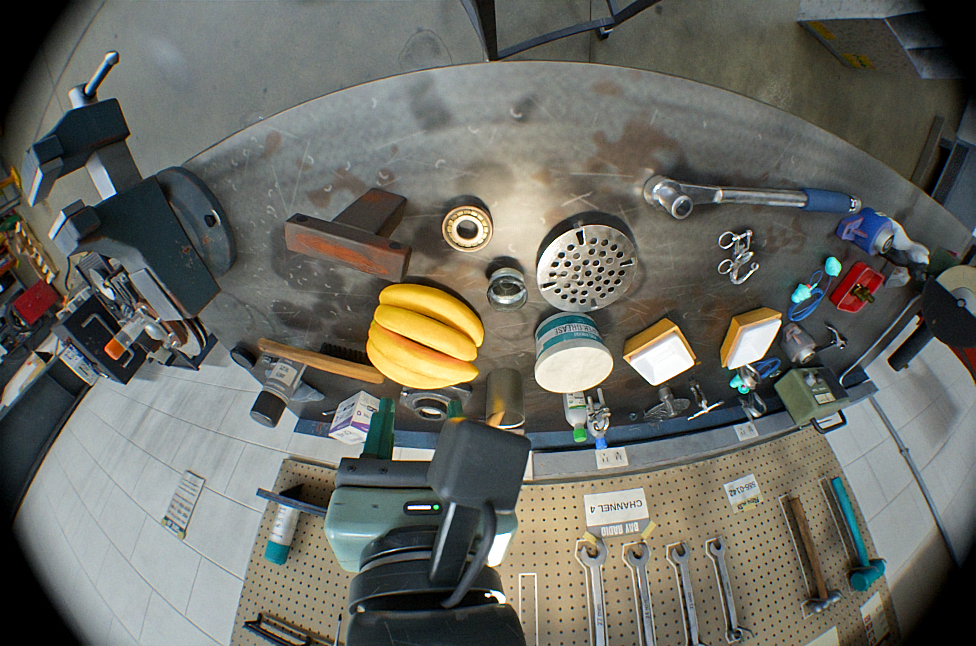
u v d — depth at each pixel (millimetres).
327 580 393
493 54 524
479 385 516
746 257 288
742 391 537
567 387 380
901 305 332
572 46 695
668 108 193
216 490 517
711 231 279
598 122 212
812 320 384
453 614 61
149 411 687
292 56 649
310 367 501
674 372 413
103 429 549
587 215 280
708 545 398
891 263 242
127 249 153
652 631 292
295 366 444
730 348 387
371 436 160
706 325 396
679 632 275
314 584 380
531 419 621
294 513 464
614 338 419
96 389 723
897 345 638
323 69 712
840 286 307
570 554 449
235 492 527
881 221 174
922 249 135
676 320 389
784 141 185
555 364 341
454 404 215
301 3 509
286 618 303
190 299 246
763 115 173
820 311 365
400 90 194
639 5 376
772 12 409
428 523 101
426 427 671
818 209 204
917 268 161
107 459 453
